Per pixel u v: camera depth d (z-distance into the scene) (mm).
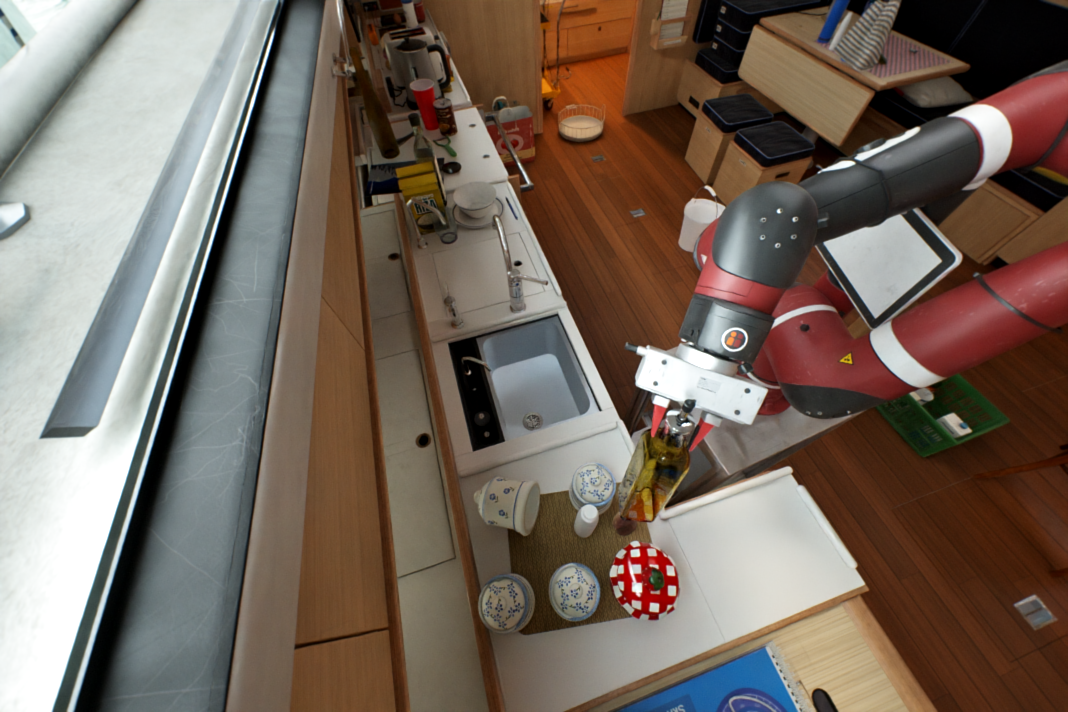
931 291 2219
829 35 2294
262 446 164
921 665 1335
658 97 3379
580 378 981
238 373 176
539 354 1212
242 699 126
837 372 608
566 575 645
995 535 1540
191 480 148
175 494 144
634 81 3204
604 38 3929
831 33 2287
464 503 803
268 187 246
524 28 2680
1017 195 2098
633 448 838
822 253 729
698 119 2725
